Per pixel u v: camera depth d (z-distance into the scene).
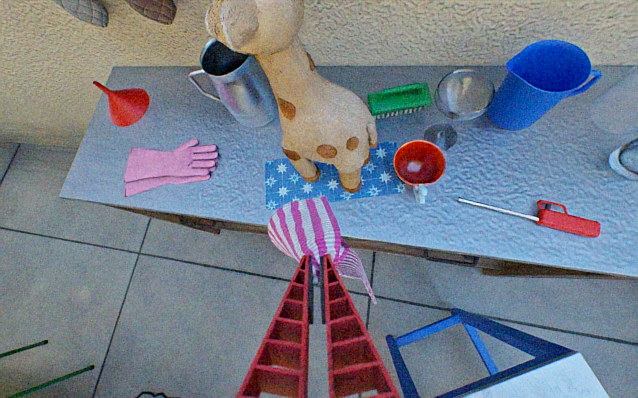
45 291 1.743
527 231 0.570
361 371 0.089
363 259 1.438
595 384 0.532
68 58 0.968
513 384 0.555
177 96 0.862
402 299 1.349
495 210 0.584
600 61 0.639
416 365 1.259
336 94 0.424
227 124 0.794
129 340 1.547
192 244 1.647
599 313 1.189
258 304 1.471
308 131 0.434
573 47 0.514
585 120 0.612
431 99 0.652
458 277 1.331
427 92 0.656
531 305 1.243
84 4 0.633
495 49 0.654
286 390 0.094
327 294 0.117
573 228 0.537
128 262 1.692
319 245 0.140
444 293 1.322
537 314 1.230
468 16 0.586
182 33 0.766
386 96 0.674
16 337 1.686
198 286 1.563
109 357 1.540
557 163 0.597
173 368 1.457
